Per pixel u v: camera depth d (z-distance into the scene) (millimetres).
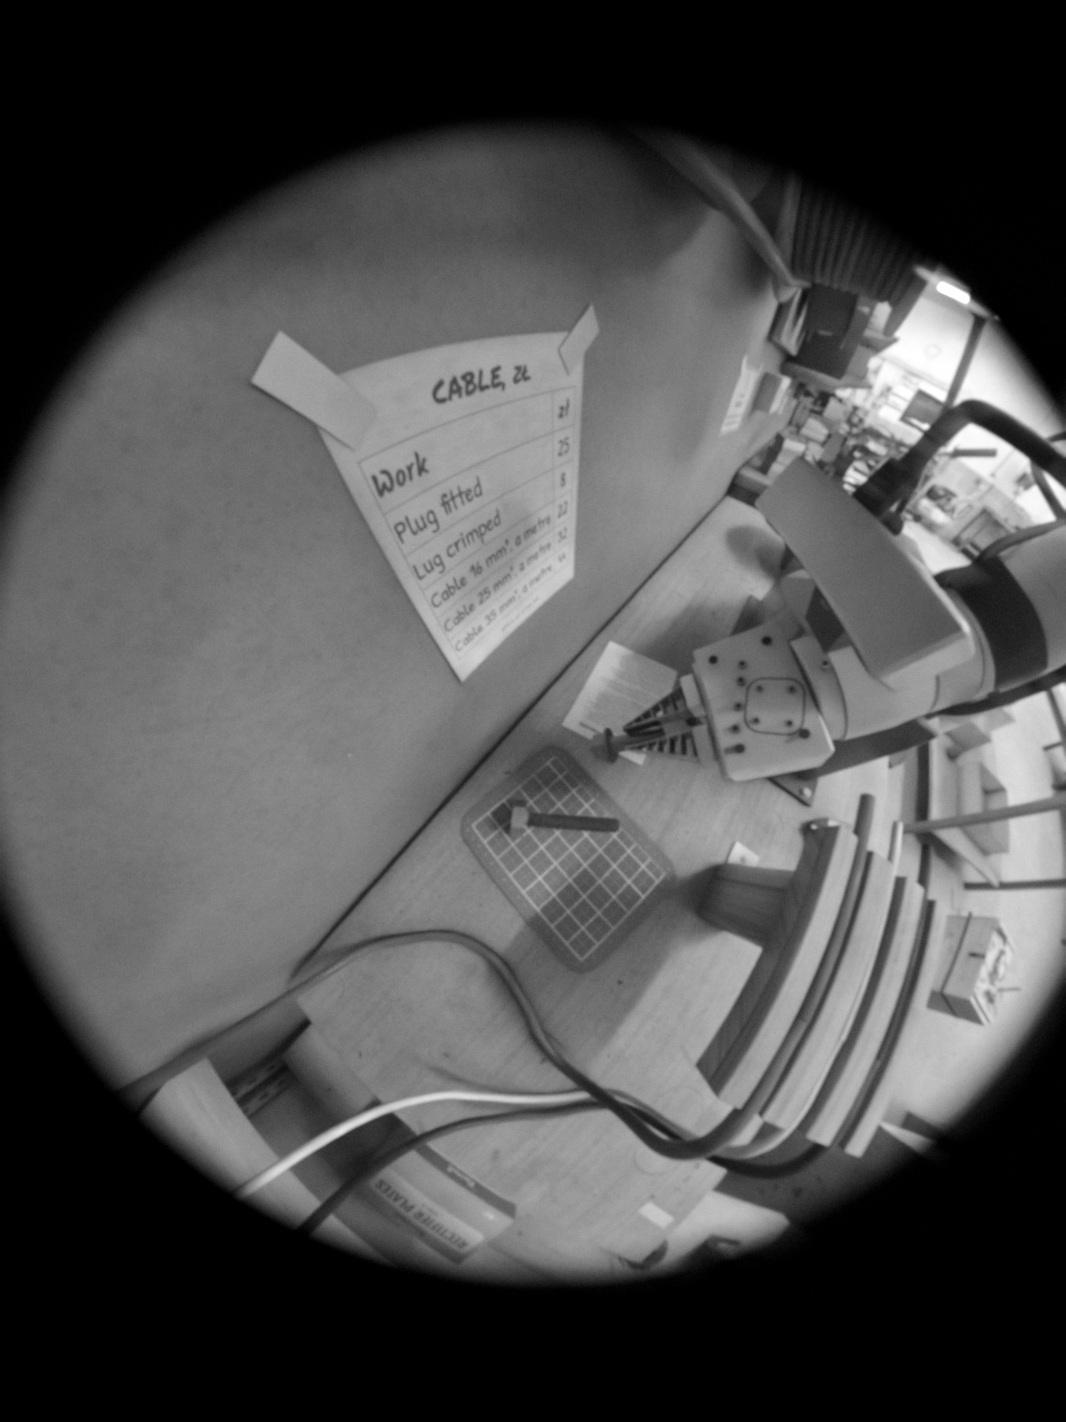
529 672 351
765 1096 74
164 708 69
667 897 289
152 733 68
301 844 172
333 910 261
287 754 131
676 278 112
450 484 123
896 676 52
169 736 74
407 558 131
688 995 236
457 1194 158
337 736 157
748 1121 69
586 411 156
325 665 126
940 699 94
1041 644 53
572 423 154
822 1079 74
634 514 324
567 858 309
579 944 266
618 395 166
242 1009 181
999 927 456
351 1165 197
